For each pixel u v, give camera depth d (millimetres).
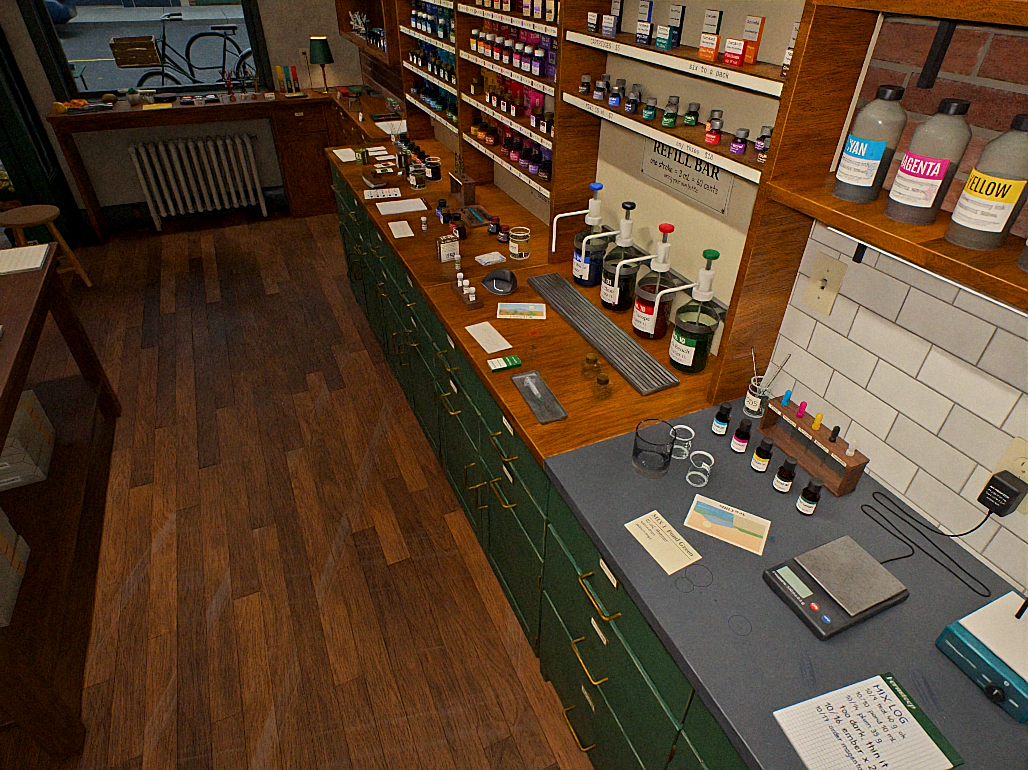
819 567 1019
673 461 1272
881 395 1177
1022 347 936
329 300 3681
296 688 1783
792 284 1302
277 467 2521
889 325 1127
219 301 3658
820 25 978
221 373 3057
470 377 1694
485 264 2018
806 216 1206
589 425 1363
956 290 1004
